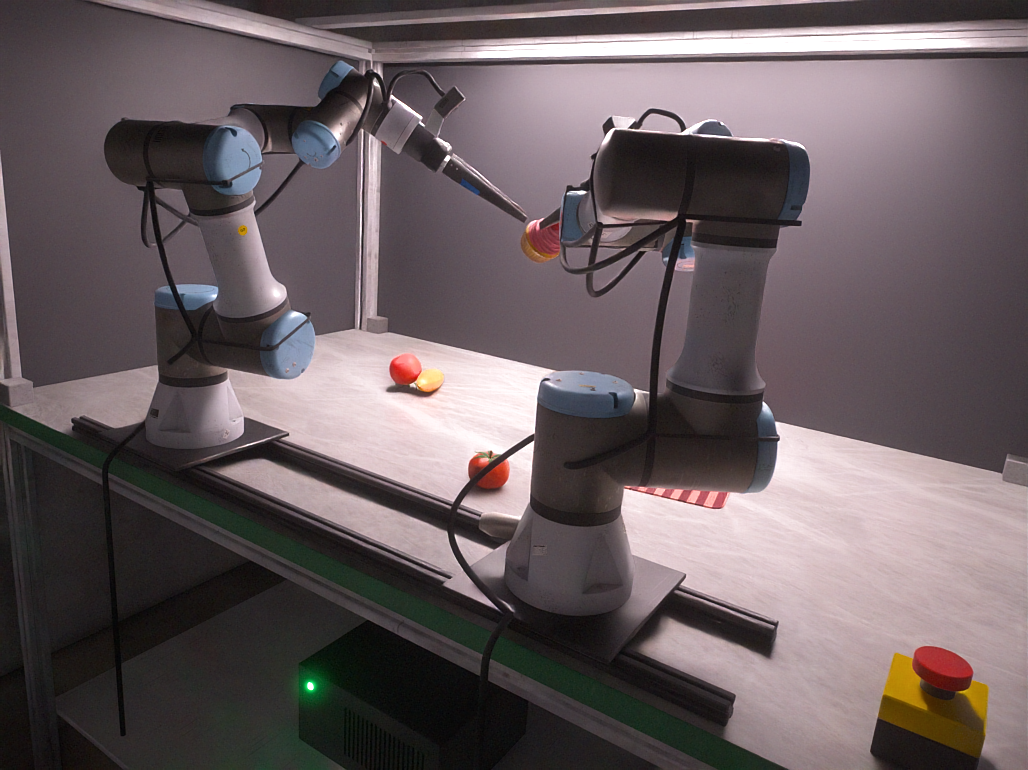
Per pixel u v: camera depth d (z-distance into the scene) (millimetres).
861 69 1225
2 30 1151
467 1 1669
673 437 667
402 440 1170
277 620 1700
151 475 988
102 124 1300
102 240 1338
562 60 1512
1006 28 1081
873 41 1174
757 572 847
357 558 809
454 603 741
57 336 1306
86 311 1339
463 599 714
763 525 966
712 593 797
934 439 1258
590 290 774
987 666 705
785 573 849
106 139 862
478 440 1193
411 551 838
